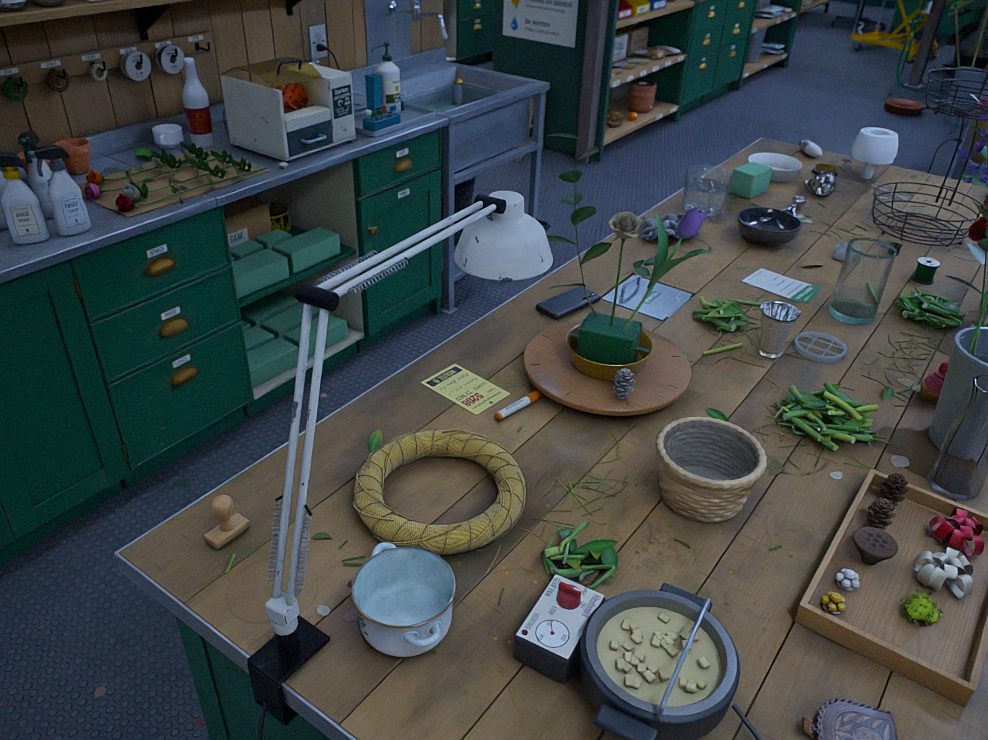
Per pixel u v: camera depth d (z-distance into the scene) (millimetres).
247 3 2930
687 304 1870
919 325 1816
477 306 3679
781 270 2035
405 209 3148
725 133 5999
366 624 1022
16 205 2012
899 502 1311
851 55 8405
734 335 1758
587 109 5147
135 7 2380
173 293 2393
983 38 7766
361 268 954
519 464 1374
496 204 1178
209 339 2565
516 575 1168
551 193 4877
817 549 1229
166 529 1222
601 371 1515
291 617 996
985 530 1260
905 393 1591
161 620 2175
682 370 1569
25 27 2362
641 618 1041
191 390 2583
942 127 6305
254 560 1176
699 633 1024
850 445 1446
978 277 2037
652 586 1158
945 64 7806
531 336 1728
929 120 6459
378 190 2966
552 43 5189
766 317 1637
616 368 1505
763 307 1675
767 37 7856
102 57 2556
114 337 2287
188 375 2522
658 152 5584
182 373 2513
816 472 1381
